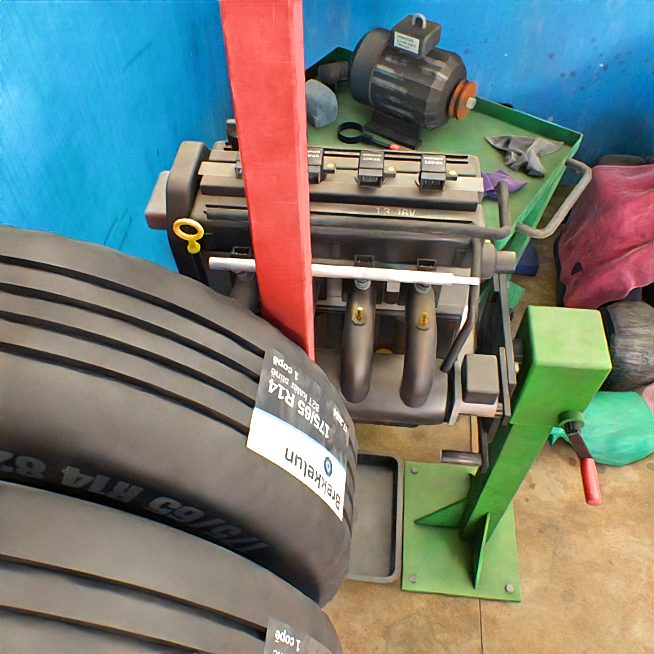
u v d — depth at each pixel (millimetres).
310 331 578
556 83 2392
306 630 441
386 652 1625
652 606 1692
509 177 1630
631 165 2152
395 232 820
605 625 1664
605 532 1814
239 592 394
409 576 1729
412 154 912
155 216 891
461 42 2303
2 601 316
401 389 846
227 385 452
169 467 408
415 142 1717
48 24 1105
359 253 851
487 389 845
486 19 2230
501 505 1575
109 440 391
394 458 1894
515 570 1738
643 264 2004
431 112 1623
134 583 351
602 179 2093
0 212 1003
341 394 876
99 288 435
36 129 1090
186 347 452
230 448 432
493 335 1130
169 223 856
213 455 421
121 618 339
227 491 429
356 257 833
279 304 527
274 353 499
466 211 840
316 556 513
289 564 512
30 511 346
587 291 2106
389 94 1658
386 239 826
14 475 418
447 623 1667
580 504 1865
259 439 453
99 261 447
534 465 1942
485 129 1775
